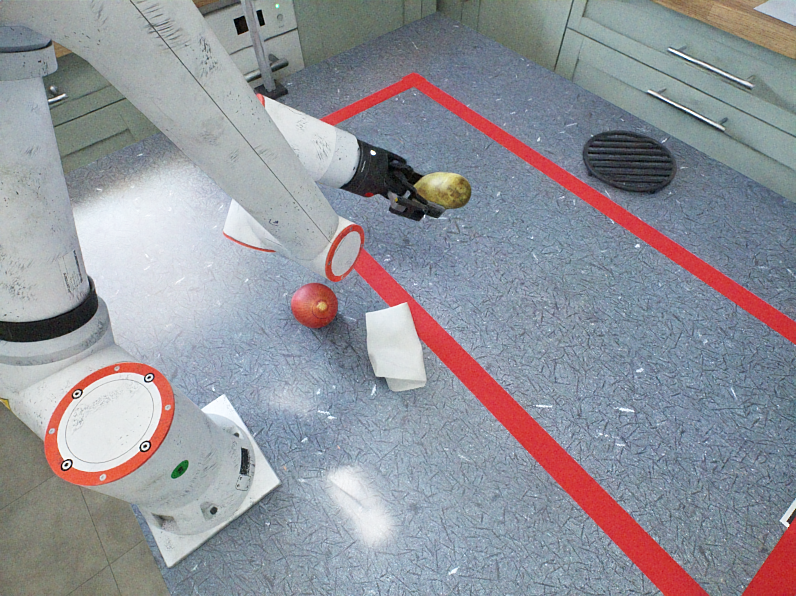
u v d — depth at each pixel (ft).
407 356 2.199
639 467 1.934
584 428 2.033
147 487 1.394
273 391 2.174
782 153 3.215
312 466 1.976
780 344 2.233
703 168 2.948
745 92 3.196
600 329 2.310
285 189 1.395
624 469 1.931
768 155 3.293
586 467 1.940
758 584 1.685
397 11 4.678
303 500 1.900
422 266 2.565
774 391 2.101
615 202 2.799
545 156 3.052
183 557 1.771
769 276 2.461
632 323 2.324
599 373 2.177
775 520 1.803
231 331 2.365
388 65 3.728
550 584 1.709
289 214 1.494
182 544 1.789
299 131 1.860
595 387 2.139
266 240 1.922
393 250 2.636
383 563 1.764
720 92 3.321
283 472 1.965
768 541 1.763
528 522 1.829
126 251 2.690
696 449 1.967
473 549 1.782
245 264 2.609
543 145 3.116
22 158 1.129
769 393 2.096
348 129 3.272
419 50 3.845
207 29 0.972
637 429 2.024
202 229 2.770
